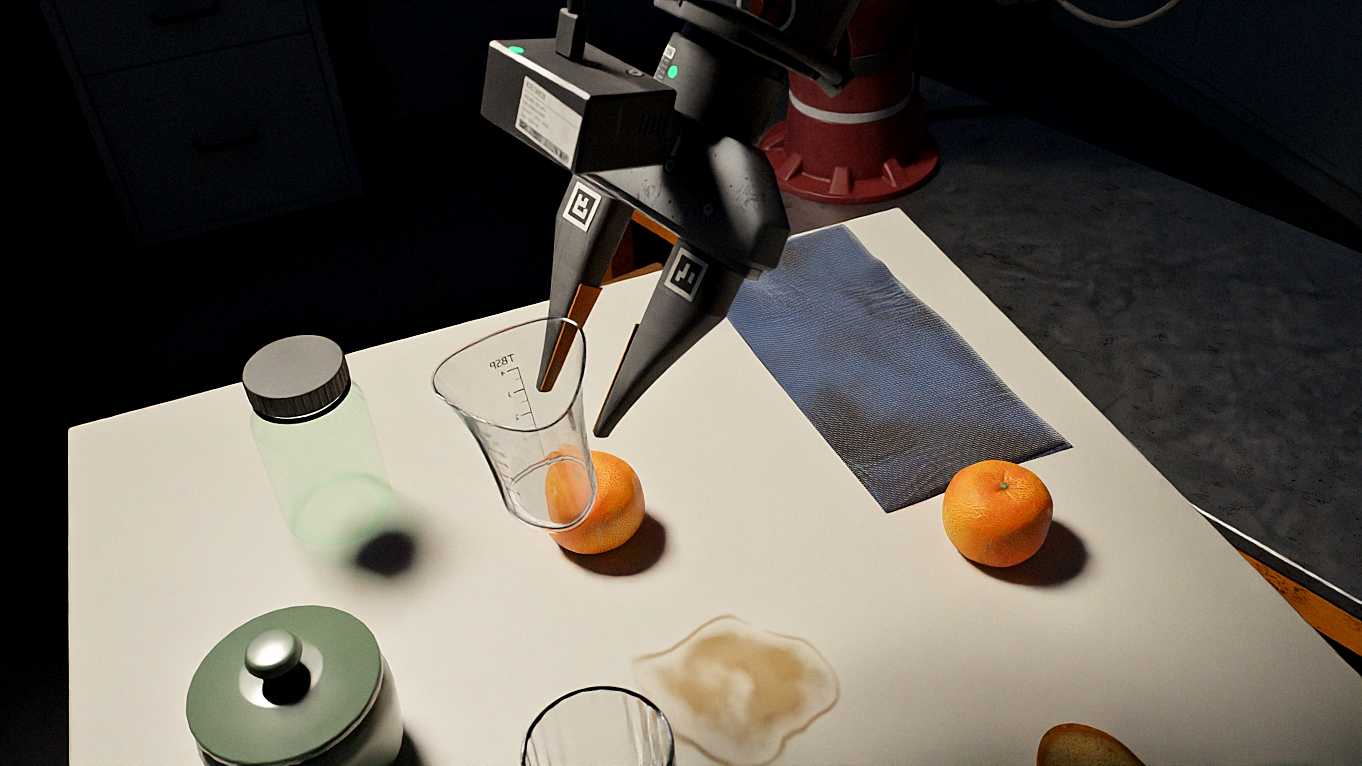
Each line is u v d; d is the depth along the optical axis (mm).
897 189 1387
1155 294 1234
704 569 741
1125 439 806
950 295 933
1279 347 1163
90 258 2383
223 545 776
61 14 2008
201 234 2427
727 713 664
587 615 719
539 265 2287
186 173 2238
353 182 2366
